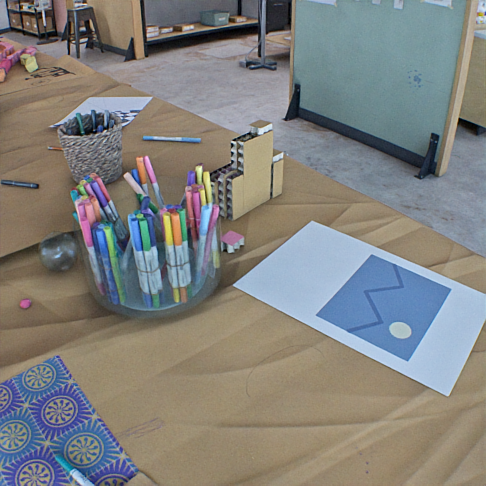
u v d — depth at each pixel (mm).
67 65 2221
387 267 913
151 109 1643
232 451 599
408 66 2917
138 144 1394
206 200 849
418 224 1039
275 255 947
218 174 1000
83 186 798
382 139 3356
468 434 601
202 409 656
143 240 714
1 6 8378
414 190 2943
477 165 3271
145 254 732
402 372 701
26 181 1221
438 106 2872
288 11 7555
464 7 2413
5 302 831
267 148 1031
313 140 3555
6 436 598
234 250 951
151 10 6194
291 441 611
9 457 570
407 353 732
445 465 564
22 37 7949
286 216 1065
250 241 988
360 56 3185
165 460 586
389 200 2838
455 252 953
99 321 798
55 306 826
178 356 737
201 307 829
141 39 5586
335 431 622
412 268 909
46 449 587
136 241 715
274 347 753
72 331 777
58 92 1876
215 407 659
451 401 651
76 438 606
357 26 3084
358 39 3130
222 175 1002
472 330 767
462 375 690
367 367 714
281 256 944
